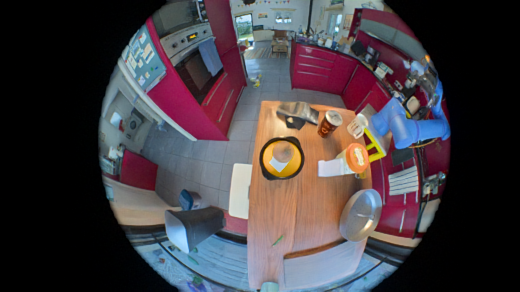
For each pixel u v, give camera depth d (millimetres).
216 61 634
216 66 659
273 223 286
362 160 264
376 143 488
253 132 1321
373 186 741
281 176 340
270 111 493
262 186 348
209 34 419
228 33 661
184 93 483
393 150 528
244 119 1418
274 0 1521
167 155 1175
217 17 345
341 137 426
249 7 1892
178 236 232
